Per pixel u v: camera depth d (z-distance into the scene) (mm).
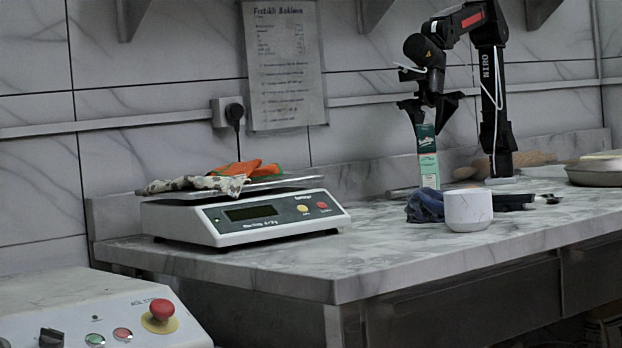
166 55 2054
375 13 2333
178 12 2070
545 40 2820
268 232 1630
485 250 1462
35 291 1550
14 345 1309
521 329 1559
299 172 2216
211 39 2121
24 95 1861
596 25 2961
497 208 1816
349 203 2231
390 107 2441
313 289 1323
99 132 1961
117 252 1834
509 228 1589
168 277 1815
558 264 1570
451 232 1609
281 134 2237
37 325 1360
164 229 1755
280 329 1522
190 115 2076
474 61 2630
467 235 1557
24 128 1849
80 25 1932
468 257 1439
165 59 2052
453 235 1573
